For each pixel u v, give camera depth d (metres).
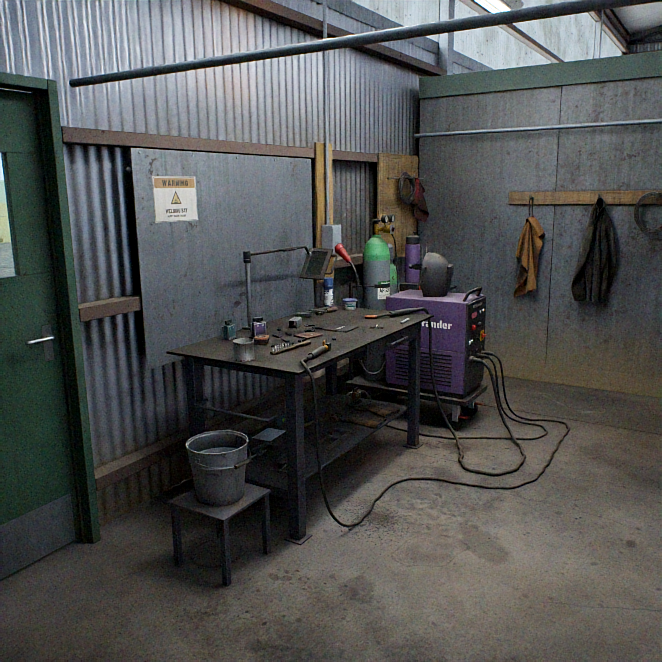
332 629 2.441
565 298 5.293
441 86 5.490
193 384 3.229
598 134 4.939
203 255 3.488
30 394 2.787
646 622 2.456
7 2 2.571
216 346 3.283
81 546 3.040
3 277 2.640
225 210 3.603
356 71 4.901
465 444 4.190
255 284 3.899
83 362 2.909
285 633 2.422
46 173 2.727
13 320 2.687
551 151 5.140
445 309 4.289
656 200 4.797
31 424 2.806
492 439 4.268
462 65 6.643
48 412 2.872
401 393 4.550
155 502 3.462
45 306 2.807
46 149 2.706
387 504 3.405
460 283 5.748
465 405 4.308
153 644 2.373
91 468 3.005
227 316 3.707
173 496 3.528
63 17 2.782
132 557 2.942
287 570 2.824
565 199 5.133
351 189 5.015
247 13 3.791
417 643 2.359
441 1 5.994
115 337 3.195
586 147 5.000
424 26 1.874
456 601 2.596
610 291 5.101
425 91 5.572
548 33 9.321
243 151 3.706
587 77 4.888
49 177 2.729
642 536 3.060
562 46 10.083
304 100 4.339
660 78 4.658
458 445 4.121
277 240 4.044
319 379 4.665
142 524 3.234
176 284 3.338
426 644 2.353
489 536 3.078
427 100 5.598
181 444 3.507
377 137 5.259
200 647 2.354
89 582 2.757
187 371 3.234
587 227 4.978
